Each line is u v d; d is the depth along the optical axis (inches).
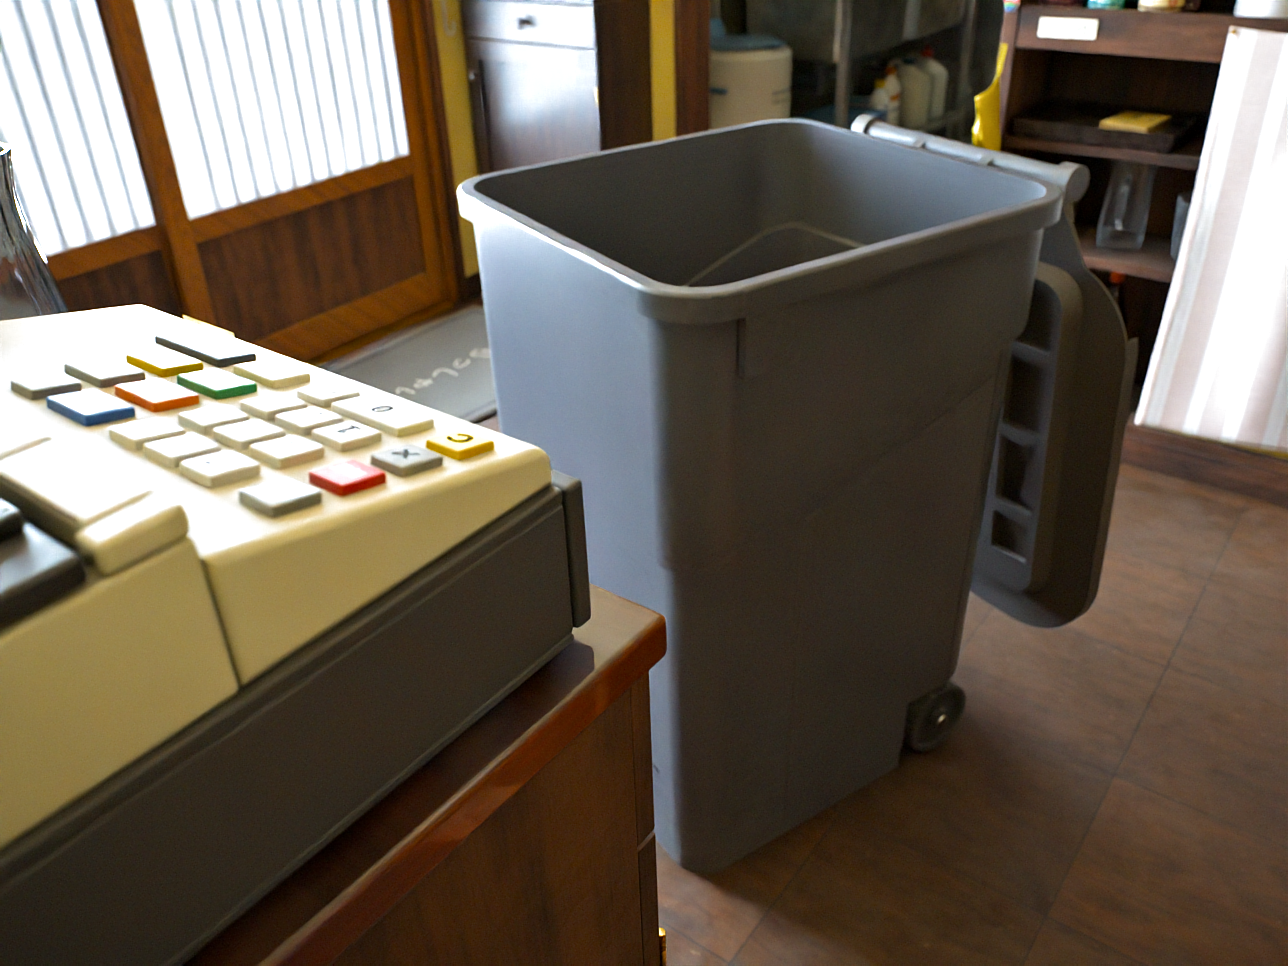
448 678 17.82
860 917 56.14
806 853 59.78
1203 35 77.15
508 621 18.72
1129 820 61.04
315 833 16.29
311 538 14.74
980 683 71.19
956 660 63.87
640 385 44.54
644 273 63.17
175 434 17.02
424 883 17.94
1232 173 79.88
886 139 59.17
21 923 12.62
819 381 45.75
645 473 46.68
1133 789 62.98
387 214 122.55
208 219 104.48
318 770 15.94
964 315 49.33
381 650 16.30
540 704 19.53
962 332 49.78
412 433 18.47
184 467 15.79
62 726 12.49
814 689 56.24
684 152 61.24
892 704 61.39
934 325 48.43
